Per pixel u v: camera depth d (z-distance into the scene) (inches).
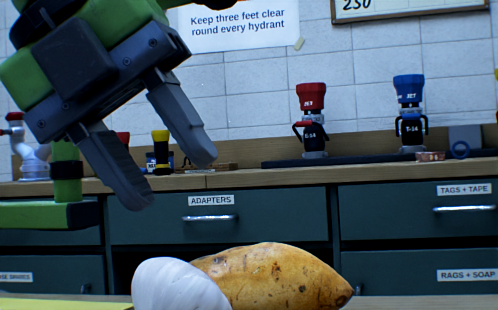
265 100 102.93
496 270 73.67
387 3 96.99
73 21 16.23
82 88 16.34
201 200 83.31
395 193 76.71
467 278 74.57
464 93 94.69
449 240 75.90
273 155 101.92
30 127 17.37
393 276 76.93
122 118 109.76
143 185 18.25
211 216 81.32
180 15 106.48
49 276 89.72
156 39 16.89
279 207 80.57
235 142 103.56
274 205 80.74
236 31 103.95
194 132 17.31
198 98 106.04
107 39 17.00
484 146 93.30
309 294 17.35
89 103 17.16
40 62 16.37
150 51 16.92
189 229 83.86
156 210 85.06
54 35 16.29
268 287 17.15
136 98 108.99
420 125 90.65
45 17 16.68
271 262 17.43
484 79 93.87
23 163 99.70
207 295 15.10
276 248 17.78
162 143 90.64
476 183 74.16
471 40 94.31
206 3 23.01
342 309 19.85
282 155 101.53
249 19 103.33
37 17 16.87
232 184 82.00
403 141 91.10
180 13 106.48
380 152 97.42
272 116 102.67
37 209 27.99
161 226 84.91
